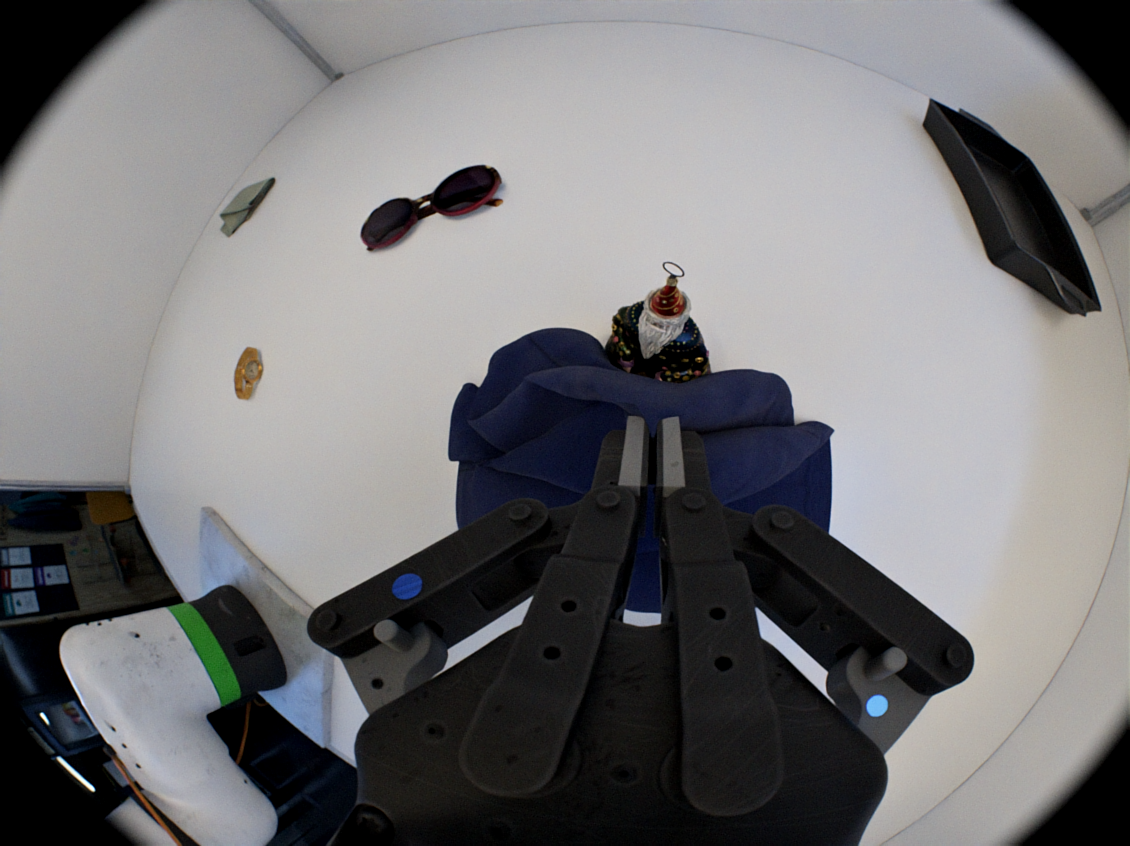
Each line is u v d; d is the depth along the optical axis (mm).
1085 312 90
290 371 282
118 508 619
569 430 180
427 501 239
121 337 337
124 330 340
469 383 227
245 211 359
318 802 1135
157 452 364
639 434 101
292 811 1237
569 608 53
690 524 68
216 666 167
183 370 353
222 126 289
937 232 179
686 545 64
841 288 198
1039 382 147
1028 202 133
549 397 180
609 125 244
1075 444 126
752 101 221
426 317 253
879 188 192
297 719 238
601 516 73
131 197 205
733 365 209
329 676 241
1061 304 127
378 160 299
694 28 247
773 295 207
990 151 135
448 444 219
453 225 260
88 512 1033
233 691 171
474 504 196
